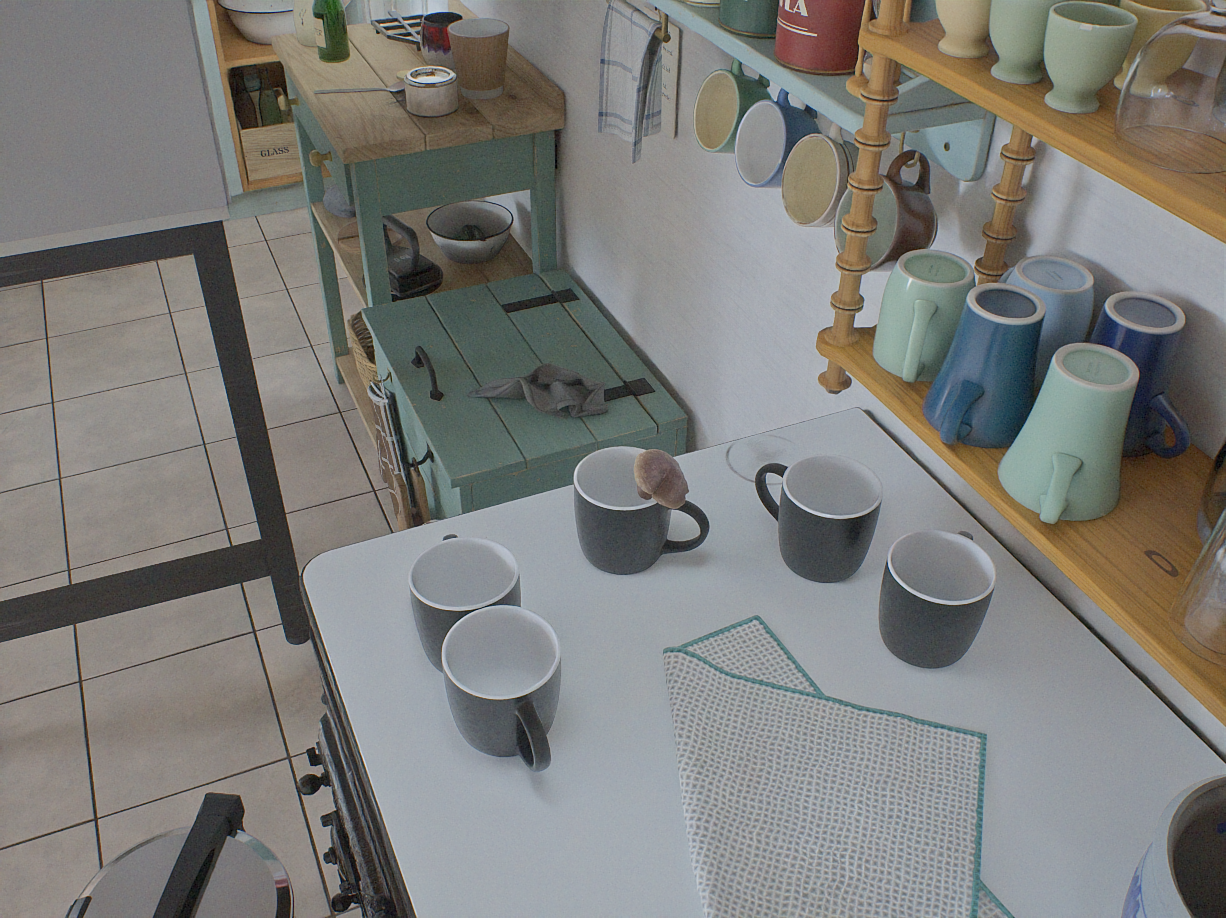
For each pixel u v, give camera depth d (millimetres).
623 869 817
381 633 994
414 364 1788
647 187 1666
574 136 1883
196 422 2537
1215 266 800
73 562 2177
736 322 1512
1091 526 778
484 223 2243
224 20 3300
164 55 1354
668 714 928
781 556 1077
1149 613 713
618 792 868
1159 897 672
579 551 1080
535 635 901
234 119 3108
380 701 935
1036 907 795
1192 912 780
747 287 1460
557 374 1739
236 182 3192
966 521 1120
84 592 1804
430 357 1809
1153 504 797
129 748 1837
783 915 784
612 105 1365
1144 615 711
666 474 1005
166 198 1456
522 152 1913
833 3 947
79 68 1326
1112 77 669
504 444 1633
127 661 1983
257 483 1787
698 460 1191
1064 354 764
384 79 1999
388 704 932
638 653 980
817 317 1322
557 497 1141
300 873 1666
